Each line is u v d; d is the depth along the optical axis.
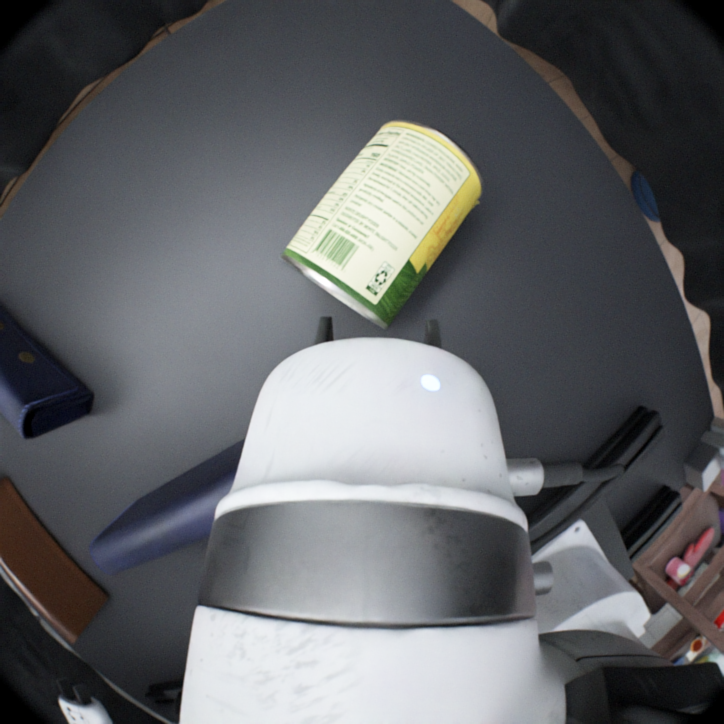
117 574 0.266
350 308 0.243
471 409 0.088
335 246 0.166
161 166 0.222
